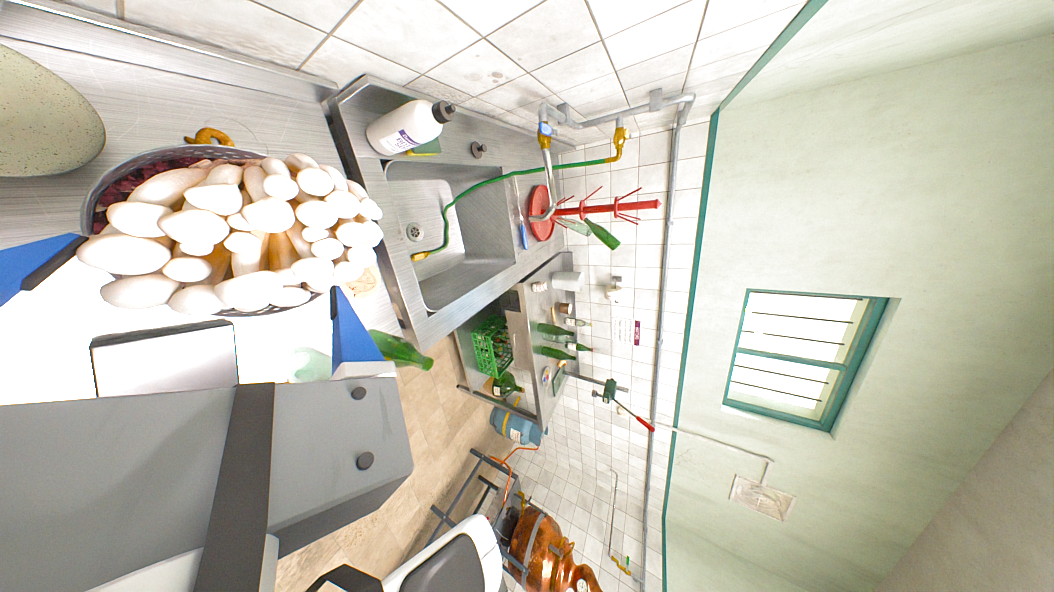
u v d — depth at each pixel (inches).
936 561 45.53
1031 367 34.72
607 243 58.97
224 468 2.53
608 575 72.88
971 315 35.73
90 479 2.19
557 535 64.17
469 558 3.06
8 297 3.09
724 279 49.67
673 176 46.47
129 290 4.19
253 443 2.85
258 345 15.41
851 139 35.49
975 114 30.11
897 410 43.55
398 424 4.39
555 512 88.80
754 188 42.56
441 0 10.95
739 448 60.98
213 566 2.01
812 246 41.51
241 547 2.16
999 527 37.88
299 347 17.23
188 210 4.06
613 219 56.24
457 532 3.22
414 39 13.22
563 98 24.80
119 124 11.07
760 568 70.49
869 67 29.08
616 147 29.57
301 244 5.67
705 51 19.07
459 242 46.81
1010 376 35.93
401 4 10.87
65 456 2.20
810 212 40.20
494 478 101.61
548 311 59.10
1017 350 34.80
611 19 13.81
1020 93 28.30
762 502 62.84
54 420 2.29
